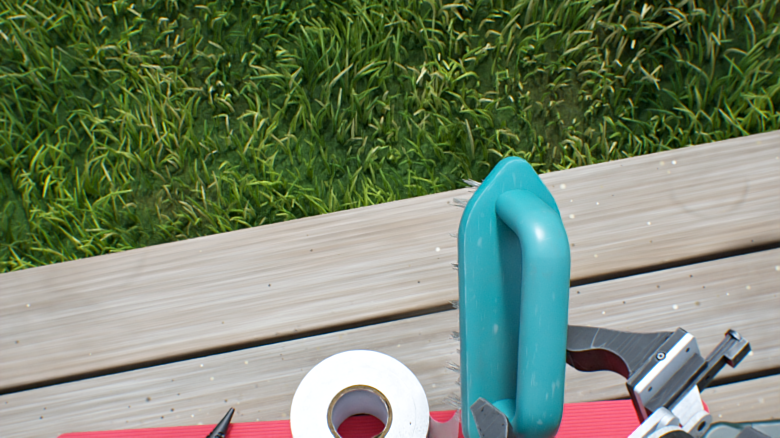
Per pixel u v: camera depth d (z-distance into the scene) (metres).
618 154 1.887
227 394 1.040
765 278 1.067
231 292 1.068
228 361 1.049
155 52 1.965
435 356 1.048
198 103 1.954
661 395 0.836
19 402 1.039
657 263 1.074
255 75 1.969
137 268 1.076
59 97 1.915
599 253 1.076
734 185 1.095
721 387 1.038
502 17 1.996
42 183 1.890
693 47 1.976
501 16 1.957
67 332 1.059
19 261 1.844
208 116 1.947
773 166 1.100
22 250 1.879
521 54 1.976
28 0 1.983
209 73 1.971
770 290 1.063
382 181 1.909
